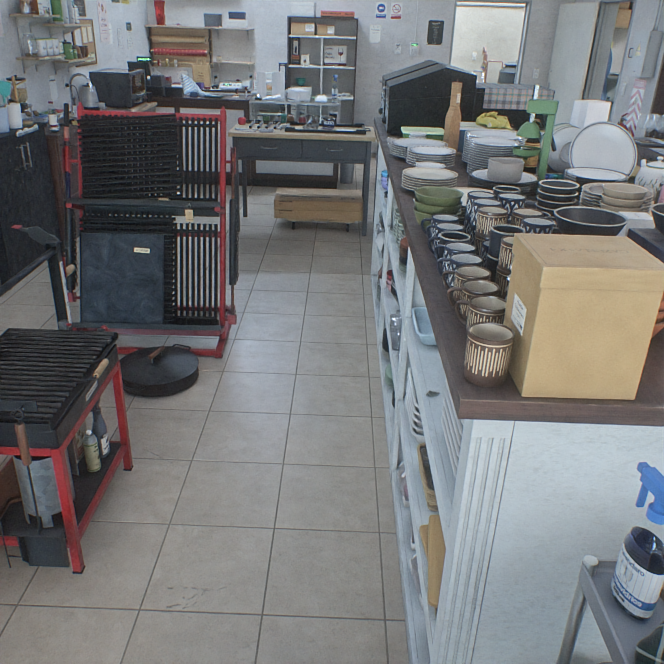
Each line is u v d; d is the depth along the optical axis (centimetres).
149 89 713.4
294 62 859.5
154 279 365.0
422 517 195.5
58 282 249.6
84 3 650.2
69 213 371.3
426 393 191.9
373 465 284.6
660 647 100.3
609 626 105.9
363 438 302.8
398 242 308.3
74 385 215.1
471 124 339.4
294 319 421.1
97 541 238.6
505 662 146.4
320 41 868.7
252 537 242.8
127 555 232.9
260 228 602.3
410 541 234.3
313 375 355.3
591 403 111.4
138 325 363.3
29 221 471.0
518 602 138.4
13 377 219.3
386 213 352.6
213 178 751.6
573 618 123.1
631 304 105.2
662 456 121.6
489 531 130.0
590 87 790.9
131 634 203.3
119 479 270.8
